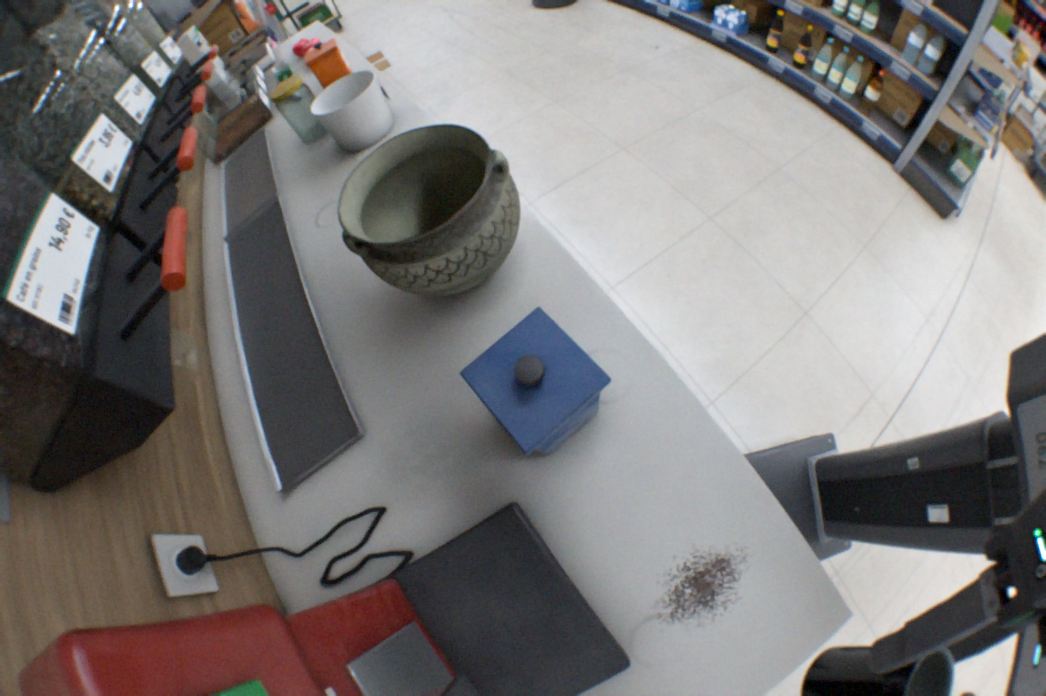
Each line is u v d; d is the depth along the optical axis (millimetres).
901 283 1251
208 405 561
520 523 406
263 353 602
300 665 134
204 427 521
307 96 978
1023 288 1001
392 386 533
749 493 393
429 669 301
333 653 227
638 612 366
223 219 790
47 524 162
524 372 322
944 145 1227
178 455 428
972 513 307
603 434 456
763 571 352
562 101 2029
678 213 1593
